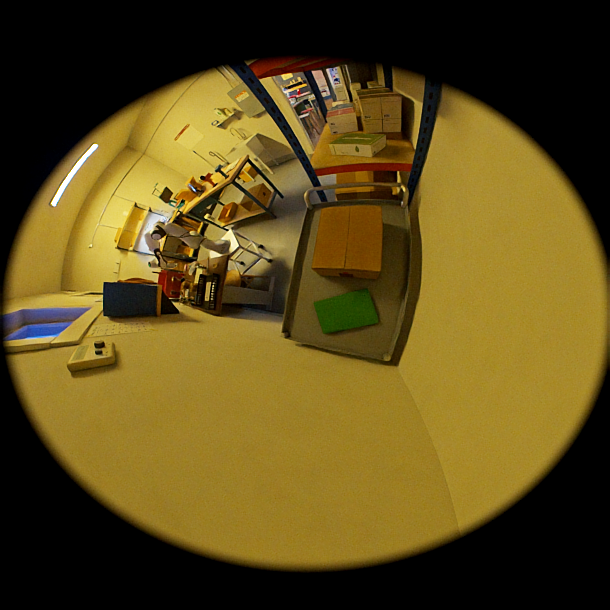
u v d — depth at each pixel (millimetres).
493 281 94
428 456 76
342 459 99
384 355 416
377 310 437
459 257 168
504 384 52
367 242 344
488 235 86
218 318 866
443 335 210
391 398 241
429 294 302
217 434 112
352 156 258
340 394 261
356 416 189
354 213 347
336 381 318
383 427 156
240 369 308
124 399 85
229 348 423
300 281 541
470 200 91
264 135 792
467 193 89
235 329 672
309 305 531
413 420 161
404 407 204
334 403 228
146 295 504
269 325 908
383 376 353
